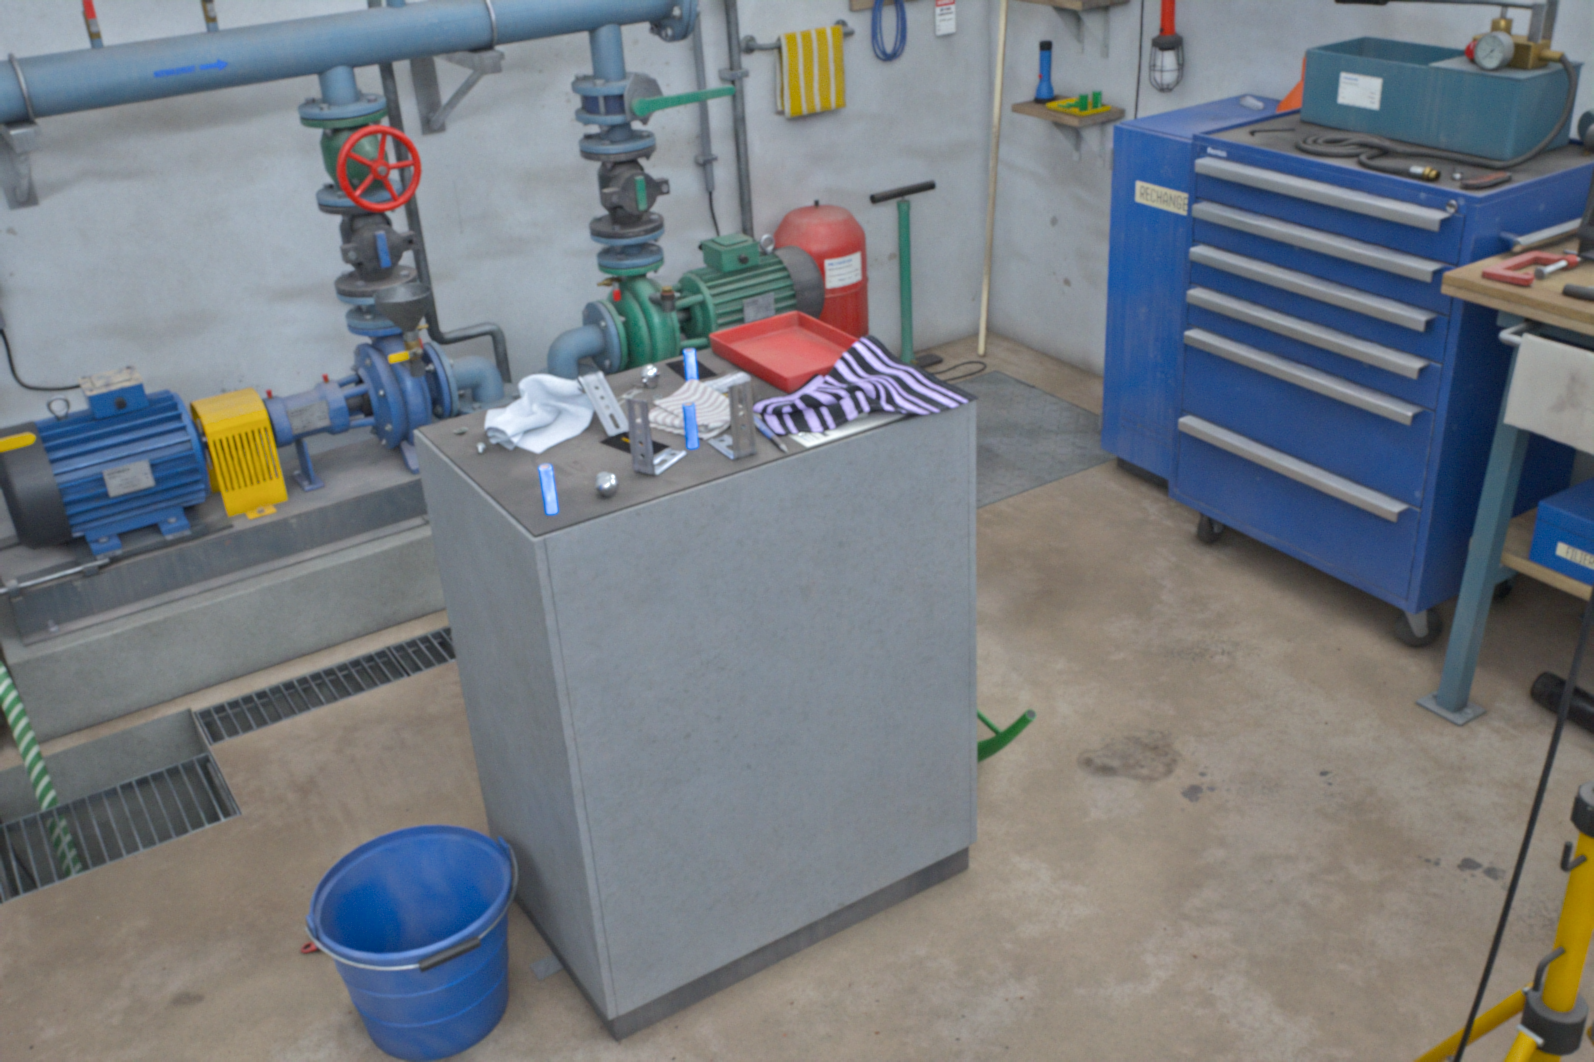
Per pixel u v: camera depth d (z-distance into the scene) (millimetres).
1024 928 2459
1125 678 3082
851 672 2256
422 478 2245
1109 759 2845
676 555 2001
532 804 2260
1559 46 3021
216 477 3418
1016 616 3323
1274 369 3074
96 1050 2344
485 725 2365
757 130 4187
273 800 2890
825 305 4206
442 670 3268
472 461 2090
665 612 2026
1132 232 3583
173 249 3481
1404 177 2771
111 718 3169
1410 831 2613
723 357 2379
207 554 3242
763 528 2063
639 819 2138
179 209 3455
